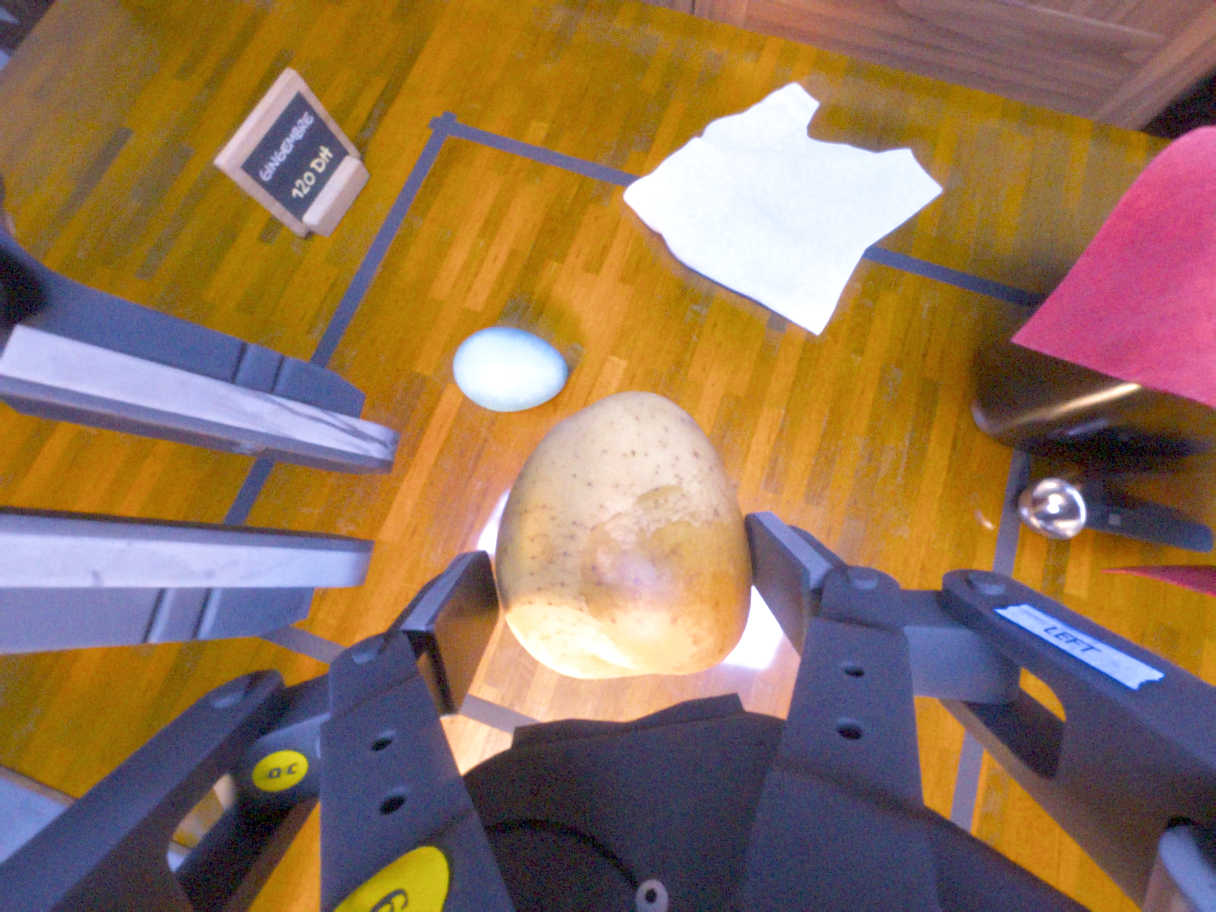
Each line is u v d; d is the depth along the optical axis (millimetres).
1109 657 53
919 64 452
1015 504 308
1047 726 66
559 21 400
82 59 393
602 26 399
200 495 312
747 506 309
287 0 406
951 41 427
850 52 461
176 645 291
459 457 317
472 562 106
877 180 354
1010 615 63
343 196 350
